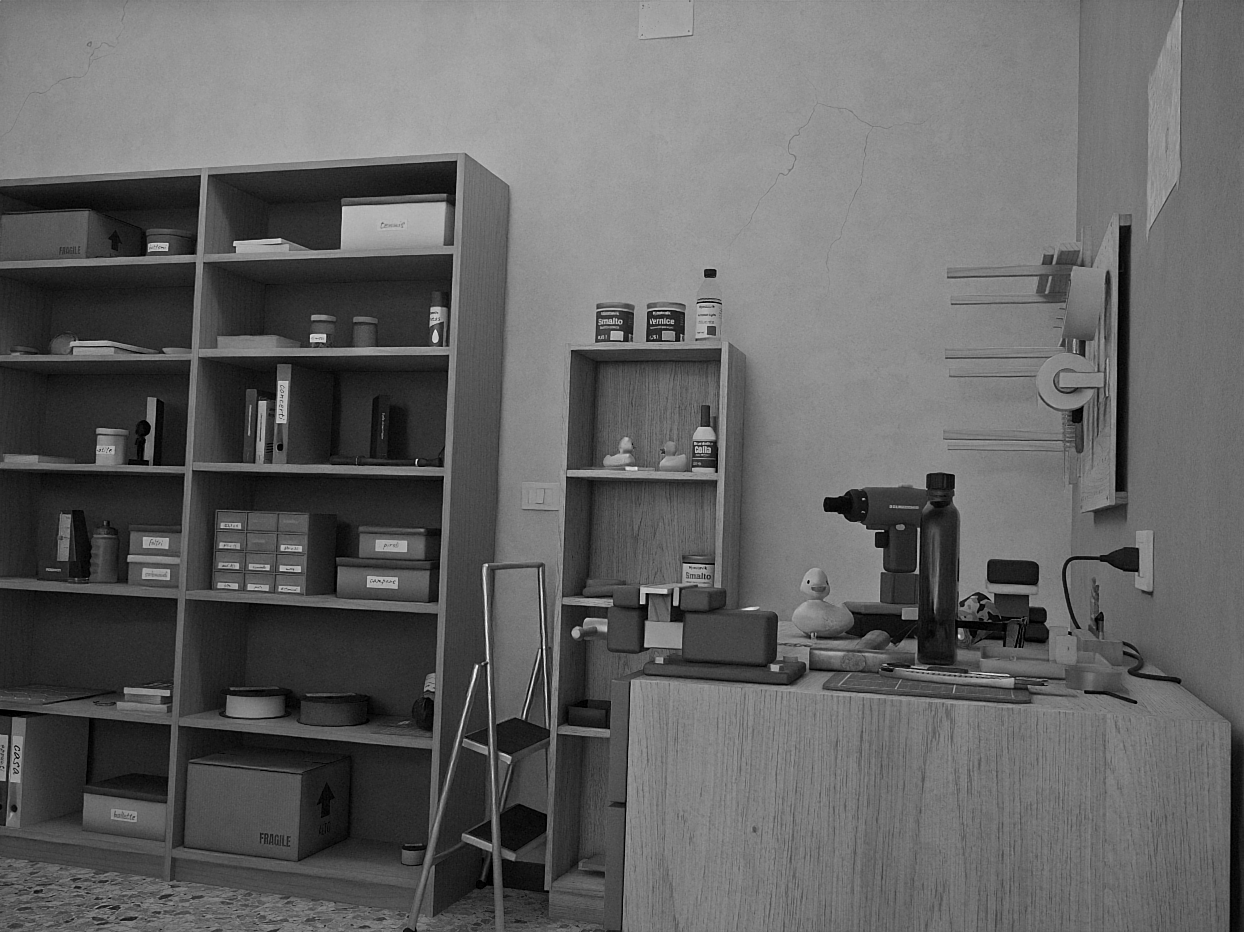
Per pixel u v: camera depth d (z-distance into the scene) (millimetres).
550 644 3441
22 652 3883
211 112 3870
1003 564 1678
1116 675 1154
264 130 3810
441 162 3270
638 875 1107
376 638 3575
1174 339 1416
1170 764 988
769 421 3303
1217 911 972
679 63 3436
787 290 3310
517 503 3495
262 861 3290
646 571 3346
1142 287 1724
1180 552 1342
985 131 3187
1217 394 1143
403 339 3608
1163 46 1551
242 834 3336
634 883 1107
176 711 3391
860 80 3288
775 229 3330
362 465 3336
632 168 3457
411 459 3310
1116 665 1406
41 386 3940
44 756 3623
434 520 3545
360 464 3333
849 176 3281
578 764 3340
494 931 3054
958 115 3209
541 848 3413
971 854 1027
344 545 3623
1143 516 1665
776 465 3290
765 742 1081
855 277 3260
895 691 1076
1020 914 1013
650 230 3431
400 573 3290
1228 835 973
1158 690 1179
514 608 3479
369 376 3633
